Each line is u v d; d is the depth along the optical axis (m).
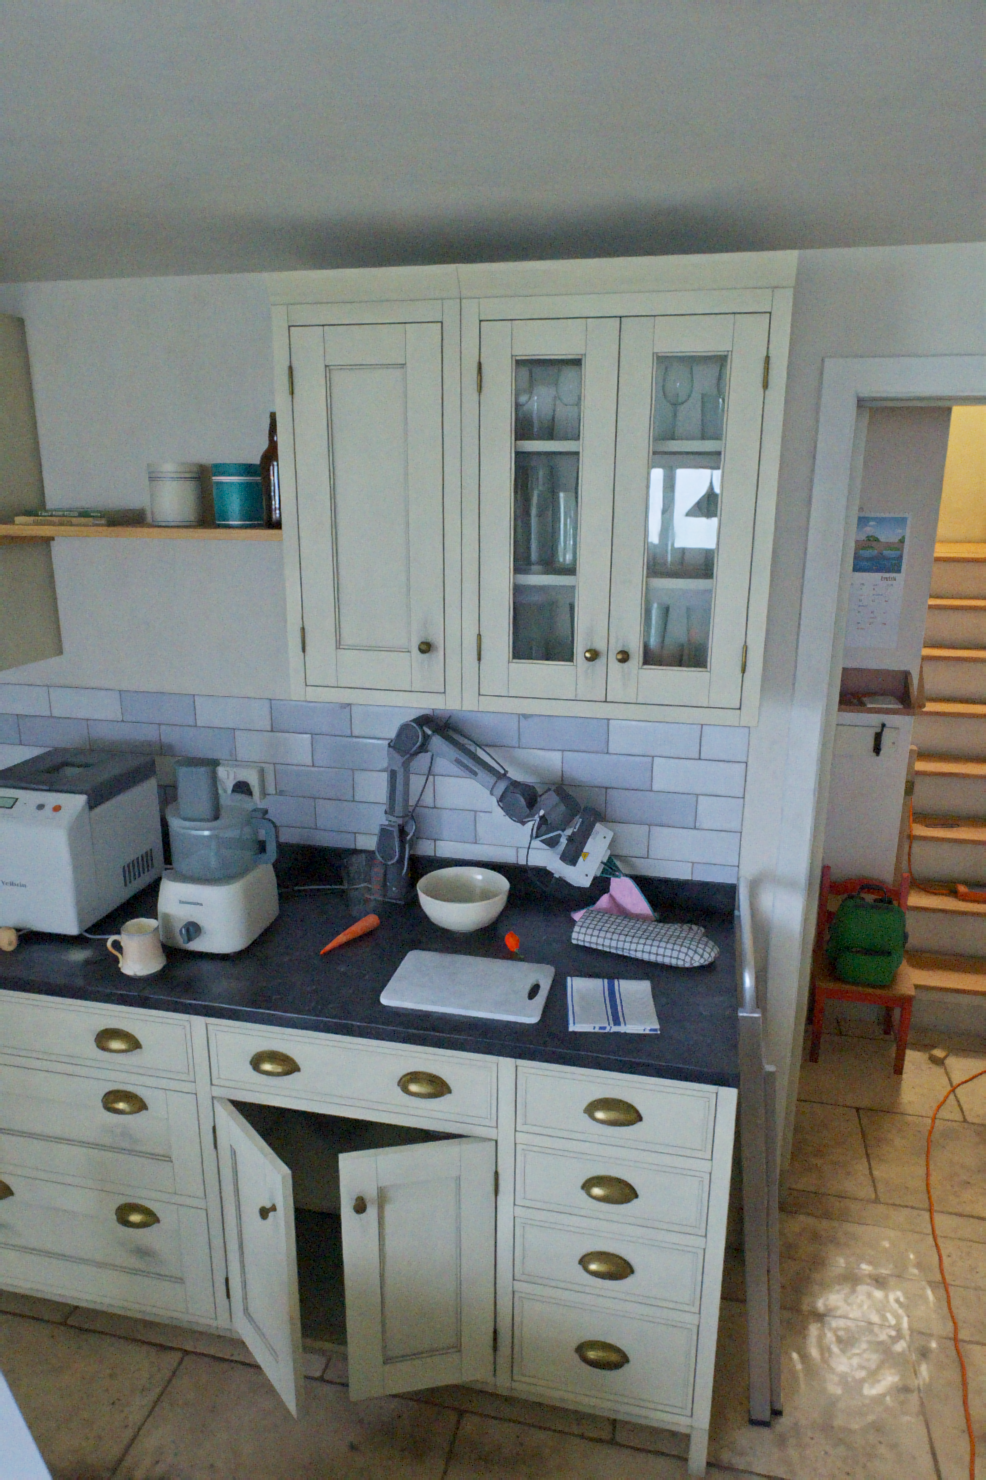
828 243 1.747
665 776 2.111
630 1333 1.795
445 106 1.114
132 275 2.062
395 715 2.213
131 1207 1.978
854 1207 2.534
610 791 2.147
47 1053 1.928
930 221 1.595
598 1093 1.675
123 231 1.692
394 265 1.949
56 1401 1.989
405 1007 1.761
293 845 2.346
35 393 2.207
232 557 2.207
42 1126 1.993
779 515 1.926
